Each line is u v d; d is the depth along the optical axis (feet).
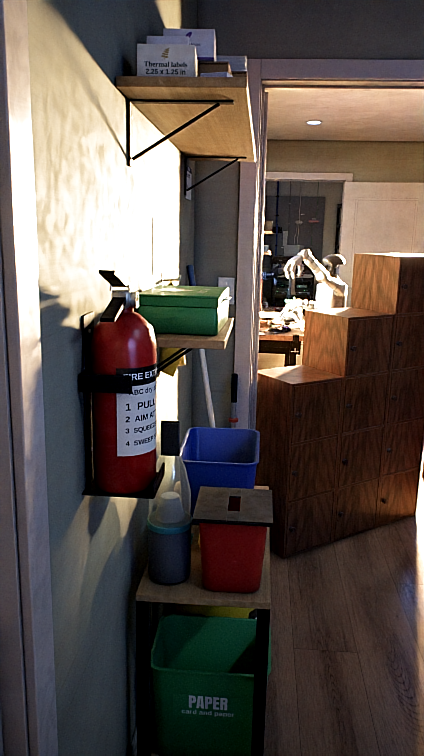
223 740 5.128
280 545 9.069
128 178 4.225
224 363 8.713
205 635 5.688
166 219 5.927
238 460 6.486
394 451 9.946
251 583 4.592
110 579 4.158
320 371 9.298
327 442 9.061
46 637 2.729
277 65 7.752
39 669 2.654
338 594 8.185
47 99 2.625
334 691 6.436
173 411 6.955
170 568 4.664
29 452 2.436
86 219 3.268
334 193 26.313
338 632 7.398
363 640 7.262
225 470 5.509
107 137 3.630
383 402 9.558
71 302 3.067
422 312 9.625
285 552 9.043
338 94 14.358
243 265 8.337
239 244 8.279
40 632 2.648
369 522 9.965
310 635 7.330
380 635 7.361
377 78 7.701
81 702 3.547
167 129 5.244
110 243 3.800
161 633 5.529
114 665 4.389
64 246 2.925
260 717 4.747
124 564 4.597
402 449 10.047
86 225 3.273
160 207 5.561
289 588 8.297
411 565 8.956
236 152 6.604
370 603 8.001
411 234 21.168
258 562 4.557
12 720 2.651
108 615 4.140
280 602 7.975
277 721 6.020
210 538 4.506
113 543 4.205
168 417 6.581
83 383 3.210
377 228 21.363
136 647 4.692
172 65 3.842
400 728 5.970
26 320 2.351
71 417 3.141
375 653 7.040
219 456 6.494
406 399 9.846
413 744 5.785
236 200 8.205
